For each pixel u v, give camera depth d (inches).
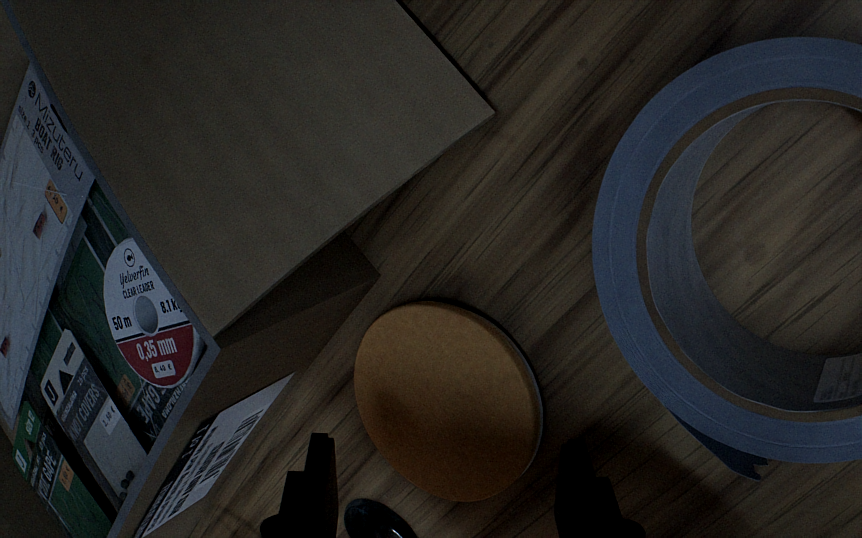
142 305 11.36
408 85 9.60
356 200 9.12
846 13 8.92
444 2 10.02
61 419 13.49
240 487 13.63
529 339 11.11
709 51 9.42
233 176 8.68
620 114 9.91
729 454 9.12
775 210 9.79
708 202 9.96
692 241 10.13
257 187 8.76
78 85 8.16
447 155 10.63
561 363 11.10
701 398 8.77
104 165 8.14
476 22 10.00
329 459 8.87
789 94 7.63
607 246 8.53
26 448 14.40
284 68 9.12
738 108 7.79
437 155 9.58
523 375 10.80
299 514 7.96
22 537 14.83
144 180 8.29
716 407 8.76
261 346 9.48
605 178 8.32
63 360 12.91
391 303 11.53
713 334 9.53
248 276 8.53
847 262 9.76
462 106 9.76
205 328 8.32
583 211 10.39
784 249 9.90
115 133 8.25
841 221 9.64
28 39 7.97
